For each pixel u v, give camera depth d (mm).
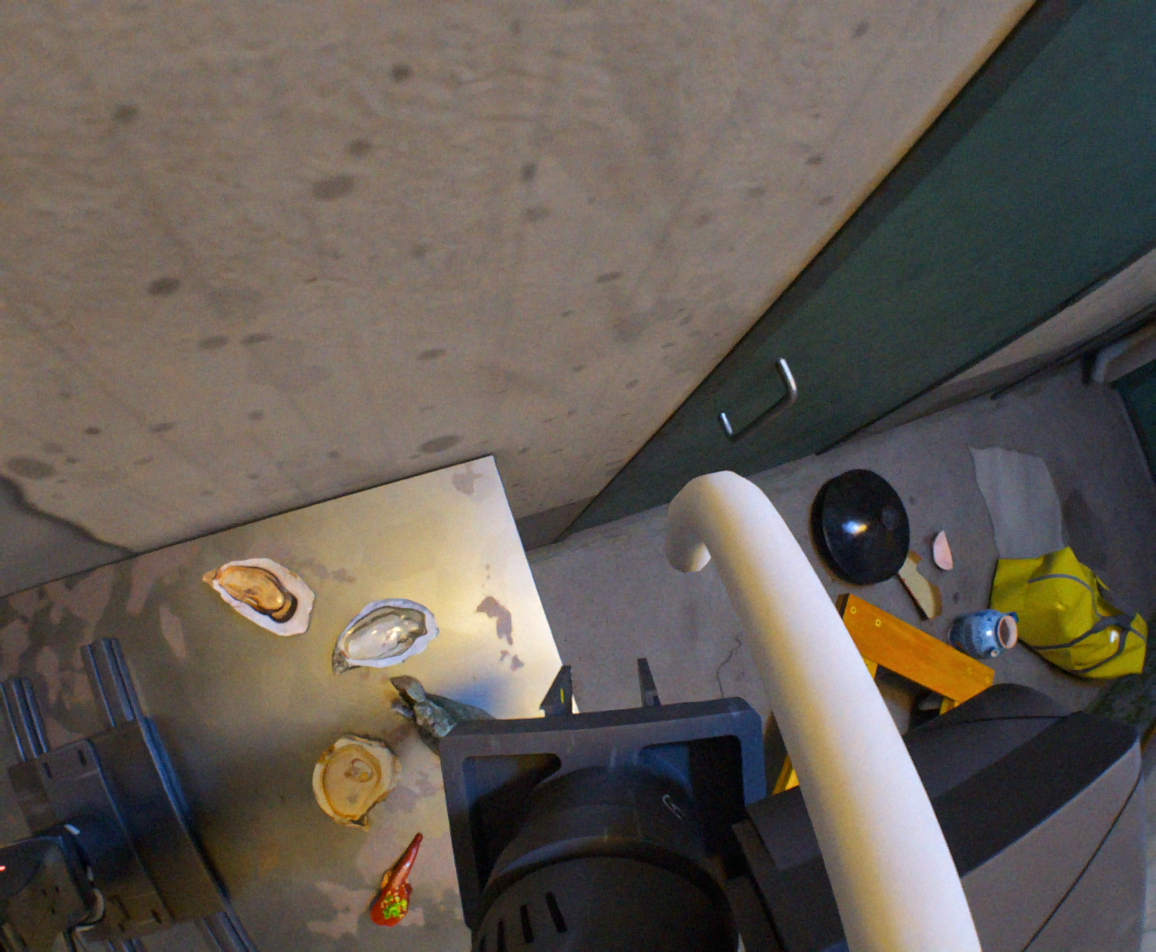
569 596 1417
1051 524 1865
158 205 149
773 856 71
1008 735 70
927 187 313
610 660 1387
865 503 1530
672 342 433
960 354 948
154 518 391
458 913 411
